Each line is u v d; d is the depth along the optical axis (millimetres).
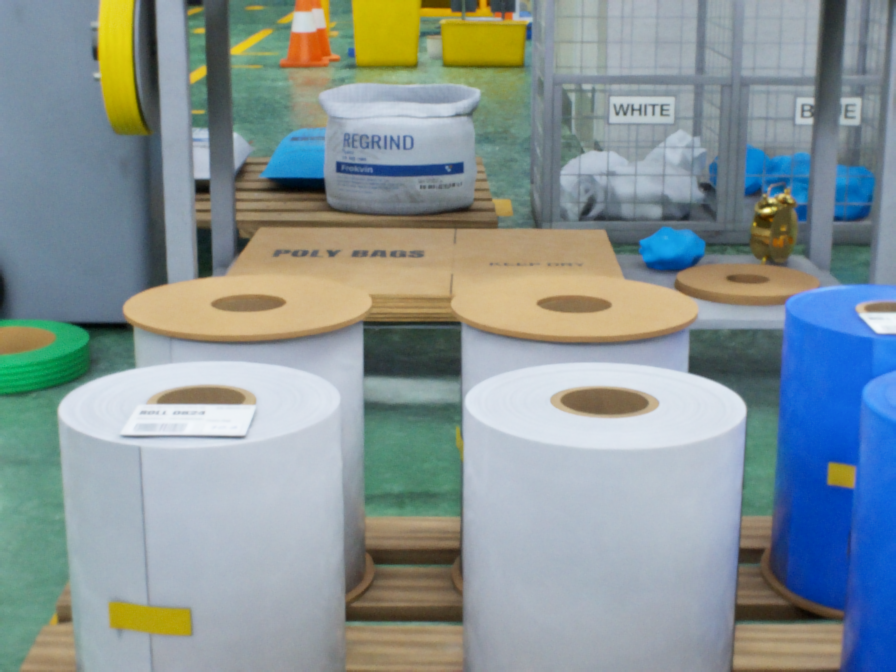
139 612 1243
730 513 1274
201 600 1236
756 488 2370
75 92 3090
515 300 1638
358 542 1658
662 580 1237
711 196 4405
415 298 2585
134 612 1245
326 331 1535
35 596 1984
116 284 3210
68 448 1258
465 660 1355
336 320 1555
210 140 3019
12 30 3053
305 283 1711
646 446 1208
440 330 3268
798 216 4218
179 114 2521
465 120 3756
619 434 1235
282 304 1643
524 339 1527
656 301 1636
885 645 1310
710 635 1283
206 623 1242
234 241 3076
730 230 4127
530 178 4717
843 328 1558
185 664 1250
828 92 2992
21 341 3058
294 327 1528
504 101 7306
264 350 1518
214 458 1207
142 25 2668
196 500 1214
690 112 4972
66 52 3066
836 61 2976
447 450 2536
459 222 3705
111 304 3223
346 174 3743
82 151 3126
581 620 1242
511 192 4900
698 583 1256
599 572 1229
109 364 3013
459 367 3001
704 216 4335
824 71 2981
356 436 1625
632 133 4990
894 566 1289
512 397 1327
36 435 2600
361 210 3761
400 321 2622
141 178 3152
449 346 3147
